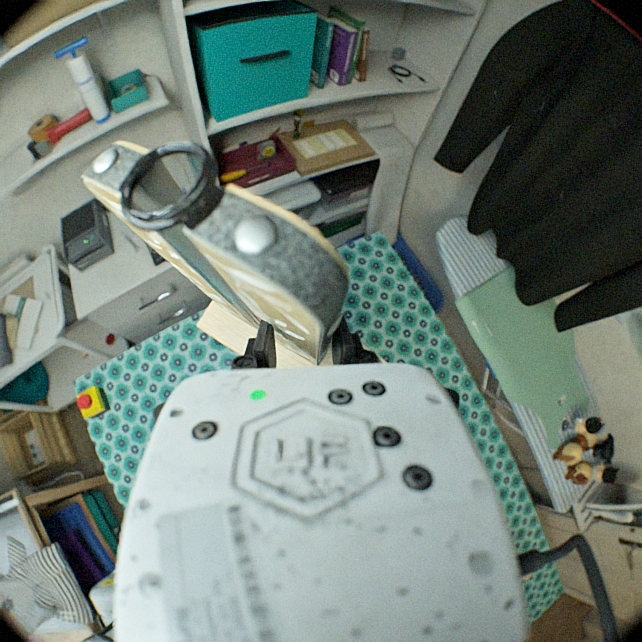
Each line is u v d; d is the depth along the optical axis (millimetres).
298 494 62
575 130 398
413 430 79
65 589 533
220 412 86
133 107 584
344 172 1273
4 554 503
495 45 395
